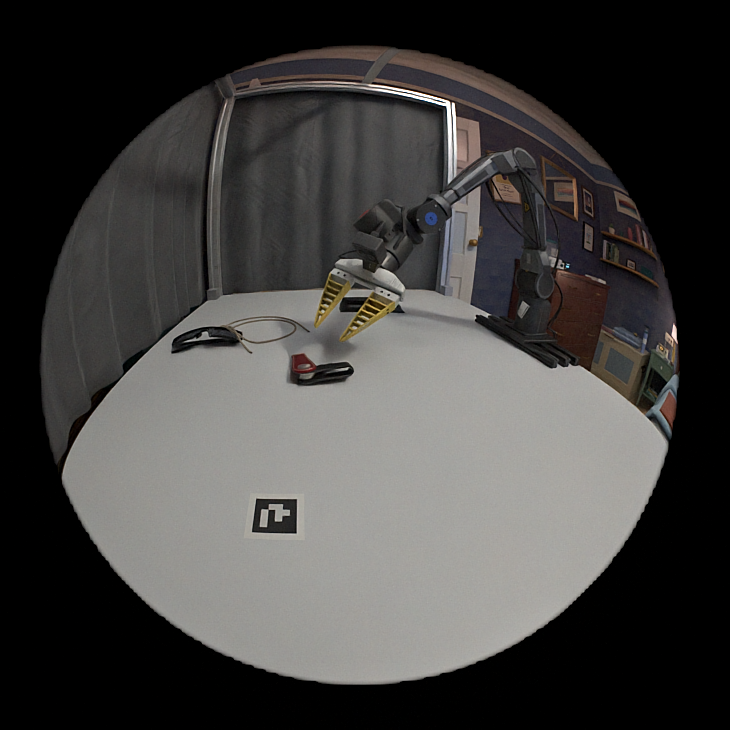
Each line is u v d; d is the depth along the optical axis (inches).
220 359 17.83
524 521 7.31
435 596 5.36
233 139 28.28
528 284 21.41
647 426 10.72
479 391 15.33
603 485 7.84
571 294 70.94
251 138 28.64
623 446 9.74
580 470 9.00
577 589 3.77
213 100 19.73
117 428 10.07
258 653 3.24
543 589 4.64
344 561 6.48
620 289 81.49
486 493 8.68
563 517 7.05
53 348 7.32
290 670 2.81
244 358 18.12
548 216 78.42
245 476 9.10
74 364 9.41
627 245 69.04
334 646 3.96
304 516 7.84
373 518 7.92
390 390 15.18
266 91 23.69
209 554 5.98
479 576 5.75
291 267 38.88
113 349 13.72
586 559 4.92
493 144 63.90
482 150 64.75
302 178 33.51
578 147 61.70
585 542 5.66
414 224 17.66
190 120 17.25
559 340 77.49
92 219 8.73
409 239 17.88
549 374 17.72
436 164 35.58
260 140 29.46
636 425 11.14
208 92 15.69
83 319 10.77
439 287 42.65
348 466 10.01
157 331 21.23
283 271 39.23
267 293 38.11
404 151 33.98
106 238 11.11
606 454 9.54
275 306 31.12
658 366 53.80
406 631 4.41
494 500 8.35
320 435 11.56
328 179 34.42
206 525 6.90
